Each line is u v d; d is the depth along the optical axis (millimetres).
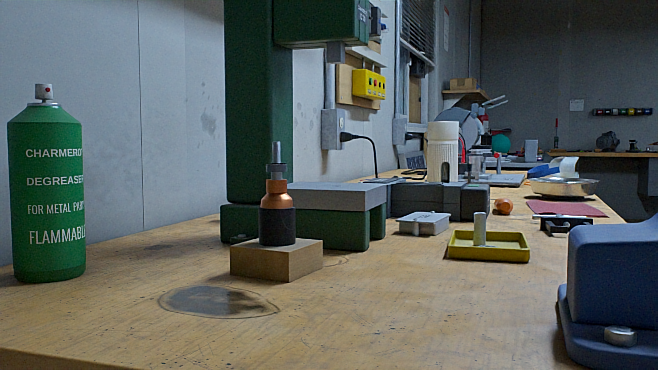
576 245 394
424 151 3036
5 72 633
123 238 798
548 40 6343
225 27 755
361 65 1912
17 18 646
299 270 572
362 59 1861
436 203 982
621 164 6199
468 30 5283
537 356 368
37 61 674
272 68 744
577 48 6255
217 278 572
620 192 6222
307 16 722
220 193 1083
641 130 6112
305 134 1488
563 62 6310
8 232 642
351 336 405
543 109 6413
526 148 3556
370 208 718
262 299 498
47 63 688
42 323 434
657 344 350
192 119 987
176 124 941
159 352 376
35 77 671
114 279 568
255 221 745
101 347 385
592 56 6213
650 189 5562
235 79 756
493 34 6526
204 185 1029
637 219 6131
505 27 6479
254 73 746
